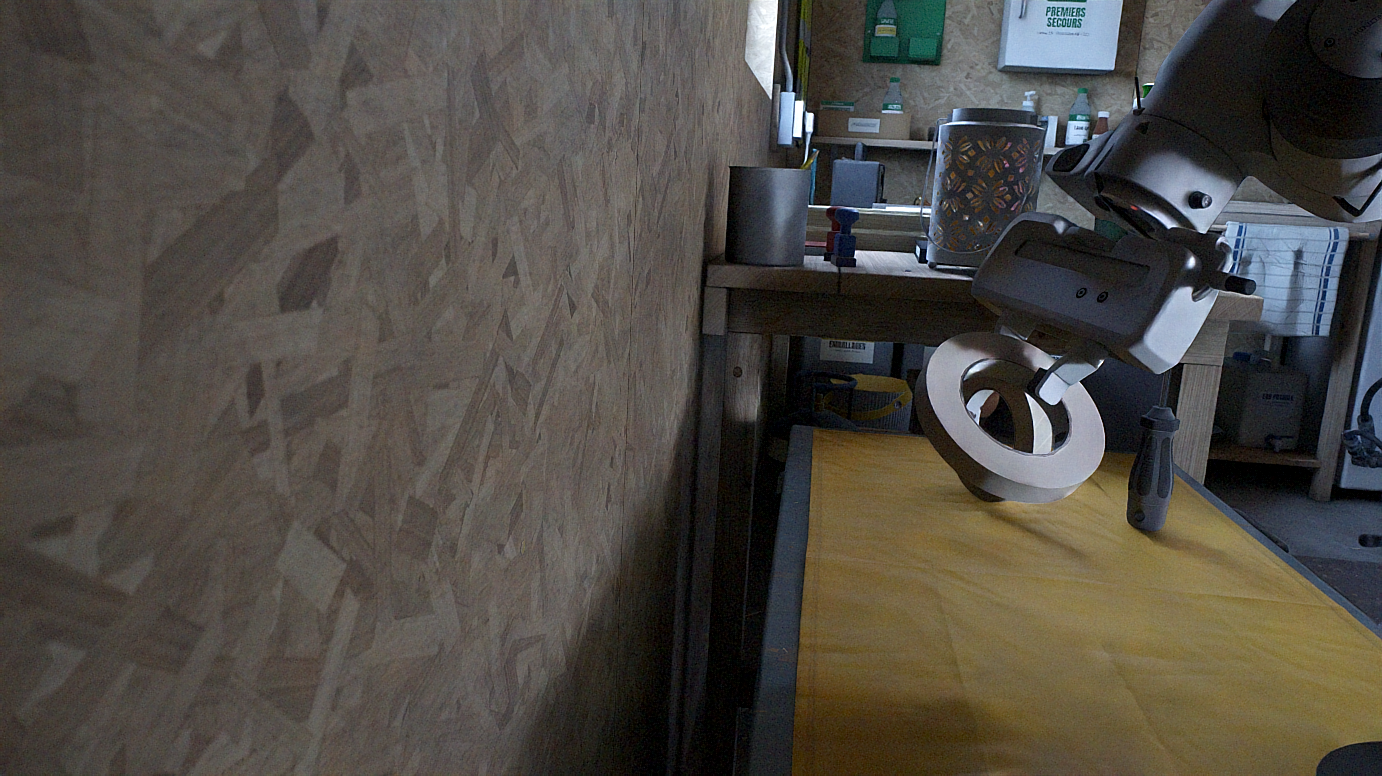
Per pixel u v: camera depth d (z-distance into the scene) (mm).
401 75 338
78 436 201
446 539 415
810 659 610
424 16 353
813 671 595
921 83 3486
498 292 459
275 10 259
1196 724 558
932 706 562
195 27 227
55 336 193
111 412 210
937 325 1268
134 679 224
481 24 410
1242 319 1186
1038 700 575
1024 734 538
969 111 1264
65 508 199
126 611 219
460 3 386
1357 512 2964
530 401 525
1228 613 711
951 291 1221
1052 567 780
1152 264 637
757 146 2079
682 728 1449
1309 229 2859
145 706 228
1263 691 600
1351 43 542
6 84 177
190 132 229
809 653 618
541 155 511
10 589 186
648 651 1038
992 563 781
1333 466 3032
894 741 525
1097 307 658
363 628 341
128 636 220
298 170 277
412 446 372
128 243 211
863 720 544
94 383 204
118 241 208
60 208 191
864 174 2479
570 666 671
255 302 260
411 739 393
